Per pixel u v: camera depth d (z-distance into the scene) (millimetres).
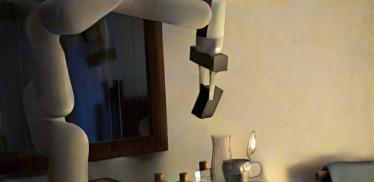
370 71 2821
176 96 2279
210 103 1936
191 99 2315
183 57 2282
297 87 2592
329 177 2574
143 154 2222
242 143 2458
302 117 2619
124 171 2186
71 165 1606
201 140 2352
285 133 2575
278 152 2562
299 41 2579
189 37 2290
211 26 1827
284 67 2546
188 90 2305
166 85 2252
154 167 2251
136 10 1694
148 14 1706
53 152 1591
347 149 2778
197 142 2343
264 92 2499
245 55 2434
